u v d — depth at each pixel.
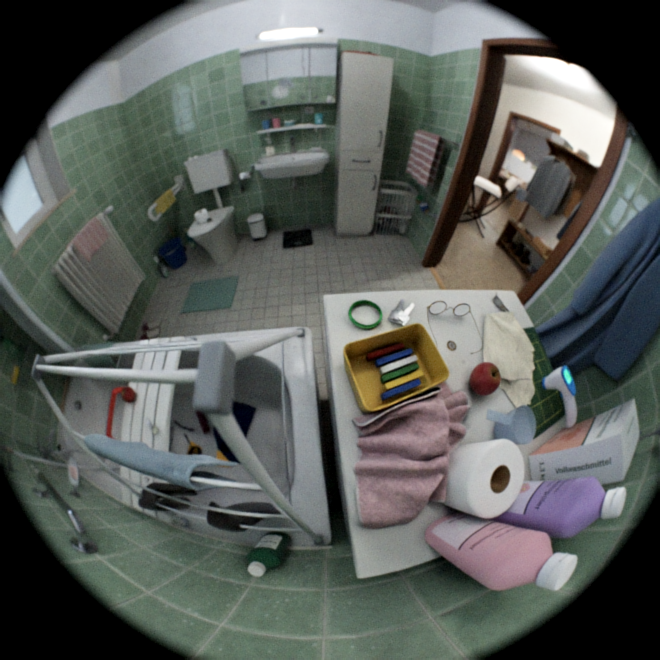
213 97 0.718
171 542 0.223
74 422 0.444
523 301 0.742
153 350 0.227
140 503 0.220
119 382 0.843
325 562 0.281
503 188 3.960
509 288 1.726
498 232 2.455
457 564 0.100
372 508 0.207
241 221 1.902
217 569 0.185
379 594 0.144
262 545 0.286
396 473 0.226
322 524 0.402
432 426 0.252
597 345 0.307
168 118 0.704
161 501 0.270
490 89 0.368
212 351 0.106
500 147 1.593
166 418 0.497
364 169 1.339
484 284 1.717
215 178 1.320
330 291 1.572
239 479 0.768
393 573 0.204
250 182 1.548
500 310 0.439
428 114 0.972
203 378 0.097
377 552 0.186
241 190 1.548
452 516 0.200
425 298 0.445
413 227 1.836
